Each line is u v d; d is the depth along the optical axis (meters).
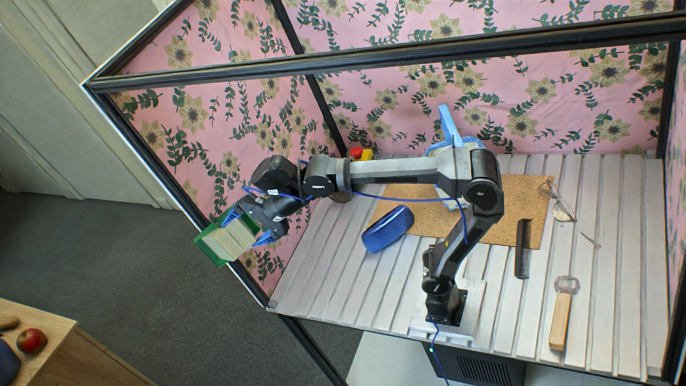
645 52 1.062
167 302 2.617
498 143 1.391
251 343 2.250
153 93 0.974
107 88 0.826
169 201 3.126
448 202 1.285
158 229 3.100
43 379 1.456
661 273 1.023
